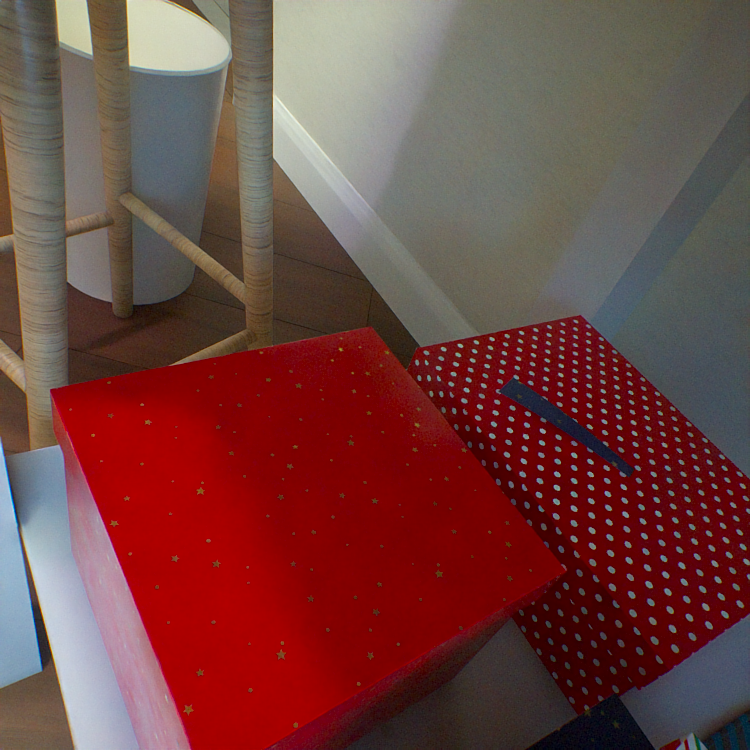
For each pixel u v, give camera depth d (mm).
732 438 710
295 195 1350
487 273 968
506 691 465
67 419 324
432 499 355
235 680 262
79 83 739
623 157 603
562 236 842
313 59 1246
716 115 530
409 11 999
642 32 706
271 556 304
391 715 416
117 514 297
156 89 754
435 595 315
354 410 386
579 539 440
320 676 273
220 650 268
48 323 497
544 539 455
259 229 634
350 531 326
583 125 785
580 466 491
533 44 823
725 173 585
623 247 621
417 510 347
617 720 358
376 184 1158
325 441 362
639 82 718
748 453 699
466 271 1006
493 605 320
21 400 813
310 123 1302
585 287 666
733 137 547
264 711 257
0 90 403
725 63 519
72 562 440
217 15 1917
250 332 731
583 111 782
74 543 420
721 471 536
